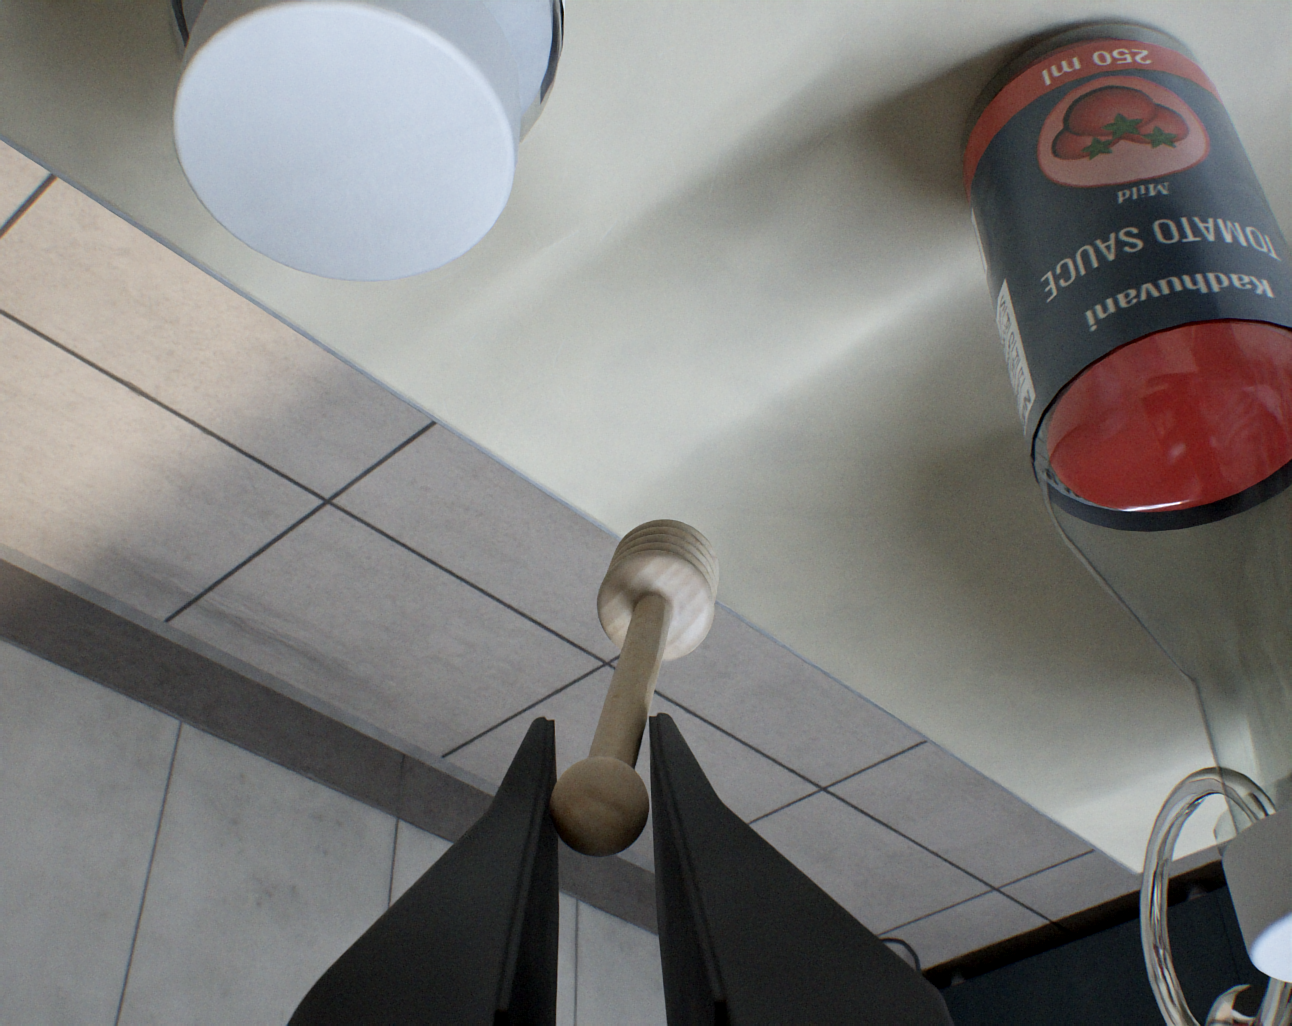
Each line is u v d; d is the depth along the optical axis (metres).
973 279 0.365
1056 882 2.214
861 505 0.427
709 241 0.355
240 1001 1.555
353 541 1.598
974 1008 2.309
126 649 1.655
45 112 0.325
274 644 1.734
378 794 1.829
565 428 0.402
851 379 0.390
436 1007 0.146
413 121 0.221
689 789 0.190
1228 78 0.325
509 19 0.249
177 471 1.511
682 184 0.343
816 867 2.164
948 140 0.335
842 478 0.419
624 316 0.372
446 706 1.836
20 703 1.528
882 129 0.333
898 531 0.436
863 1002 0.146
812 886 0.167
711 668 1.787
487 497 1.550
